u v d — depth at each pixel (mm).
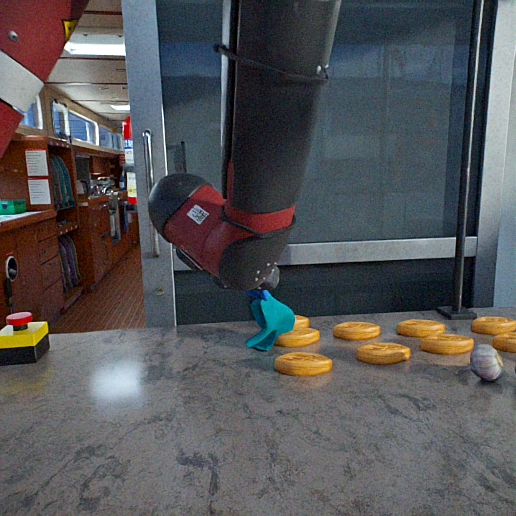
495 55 1097
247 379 698
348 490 458
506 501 445
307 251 1123
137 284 4687
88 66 3383
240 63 346
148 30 984
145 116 1014
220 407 619
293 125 371
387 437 545
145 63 995
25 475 495
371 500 445
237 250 447
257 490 460
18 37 332
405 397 638
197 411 610
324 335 875
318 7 322
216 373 721
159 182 551
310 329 851
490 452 517
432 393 649
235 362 760
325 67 363
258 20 323
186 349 821
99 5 2171
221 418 592
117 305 3961
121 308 3869
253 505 440
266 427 569
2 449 543
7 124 360
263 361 762
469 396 639
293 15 319
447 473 482
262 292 754
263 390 663
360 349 755
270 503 443
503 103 1121
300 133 380
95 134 6085
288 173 399
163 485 471
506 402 623
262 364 750
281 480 474
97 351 825
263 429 565
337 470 488
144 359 783
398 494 452
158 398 648
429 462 500
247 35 332
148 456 519
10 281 2661
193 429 569
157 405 629
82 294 4354
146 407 625
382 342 837
